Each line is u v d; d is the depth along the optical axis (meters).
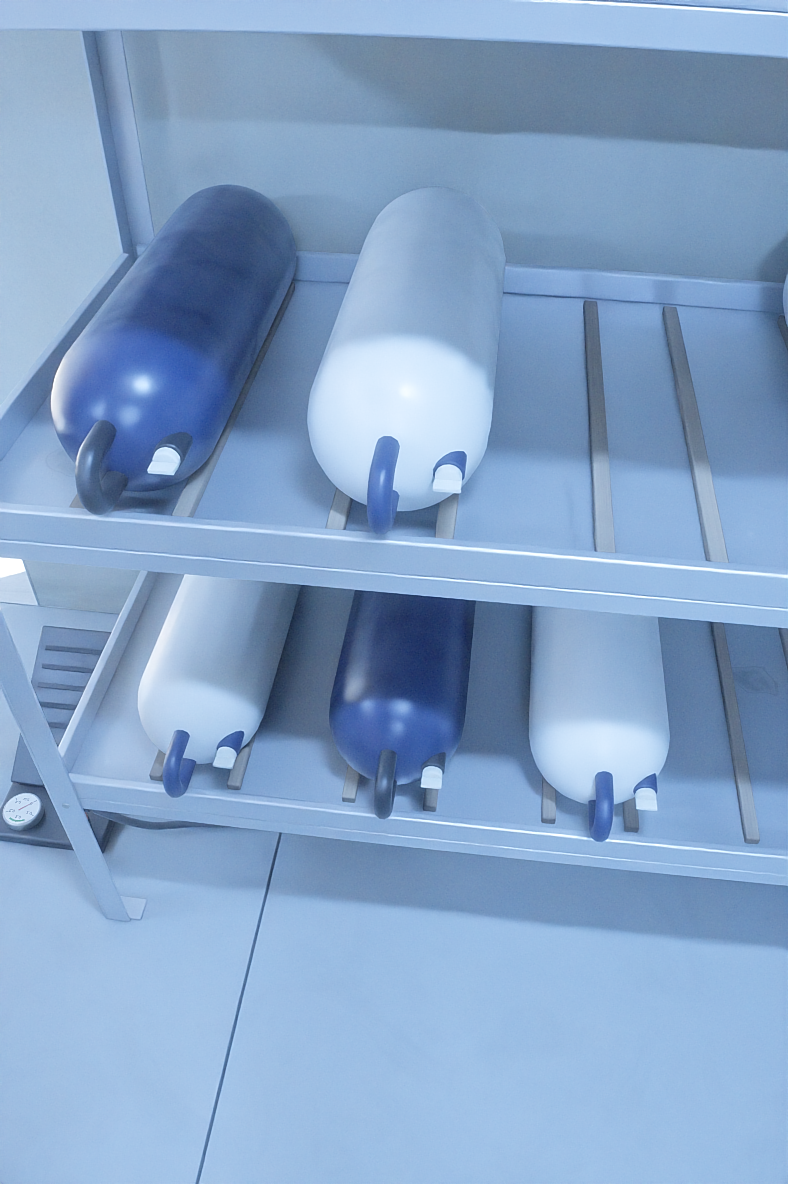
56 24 0.508
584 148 1.063
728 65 0.982
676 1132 1.093
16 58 1.065
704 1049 1.164
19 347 1.346
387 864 1.355
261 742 1.142
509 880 1.337
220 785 1.096
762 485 0.862
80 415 0.750
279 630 1.152
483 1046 1.169
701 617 0.762
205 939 1.270
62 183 1.166
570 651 1.055
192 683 1.026
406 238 0.884
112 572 1.649
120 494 0.772
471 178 1.104
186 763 1.047
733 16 0.466
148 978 1.229
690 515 0.829
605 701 0.991
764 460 0.891
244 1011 1.199
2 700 1.570
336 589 1.337
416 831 1.038
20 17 0.507
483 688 1.206
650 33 0.477
